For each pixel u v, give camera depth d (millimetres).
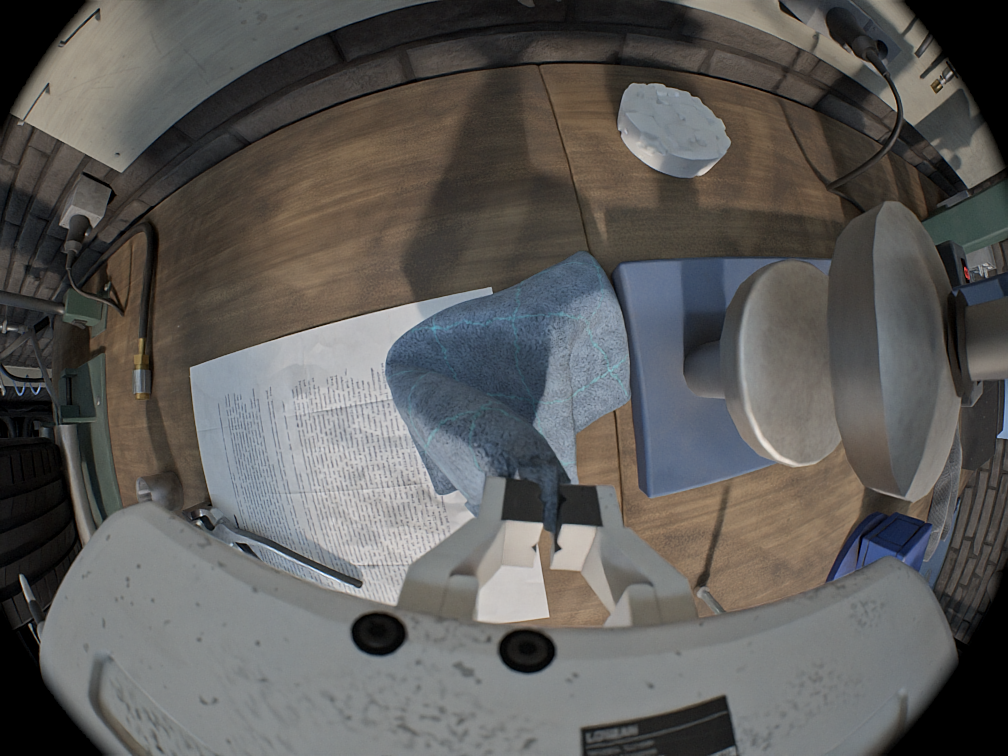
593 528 73
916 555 112
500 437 107
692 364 200
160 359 281
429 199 262
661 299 216
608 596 69
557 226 253
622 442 243
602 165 253
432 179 263
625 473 242
